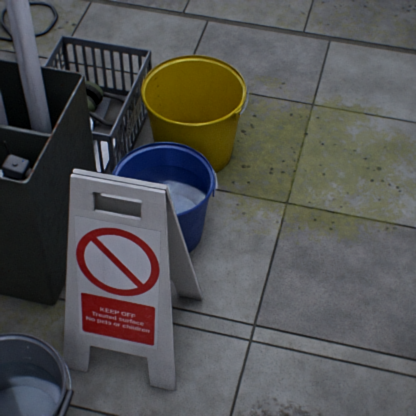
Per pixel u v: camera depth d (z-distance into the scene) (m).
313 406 2.218
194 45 3.136
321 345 2.334
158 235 1.954
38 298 2.399
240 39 3.160
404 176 2.728
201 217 2.430
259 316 2.392
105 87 2.950
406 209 2.641
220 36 3.170
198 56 2.697
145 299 2.077
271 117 2.896
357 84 3.004
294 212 2.631
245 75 3.033
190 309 2.407
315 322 2.380
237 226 2.597
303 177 2.723
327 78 3.024
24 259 2.271
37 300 2.408
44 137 2.192
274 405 2.219
